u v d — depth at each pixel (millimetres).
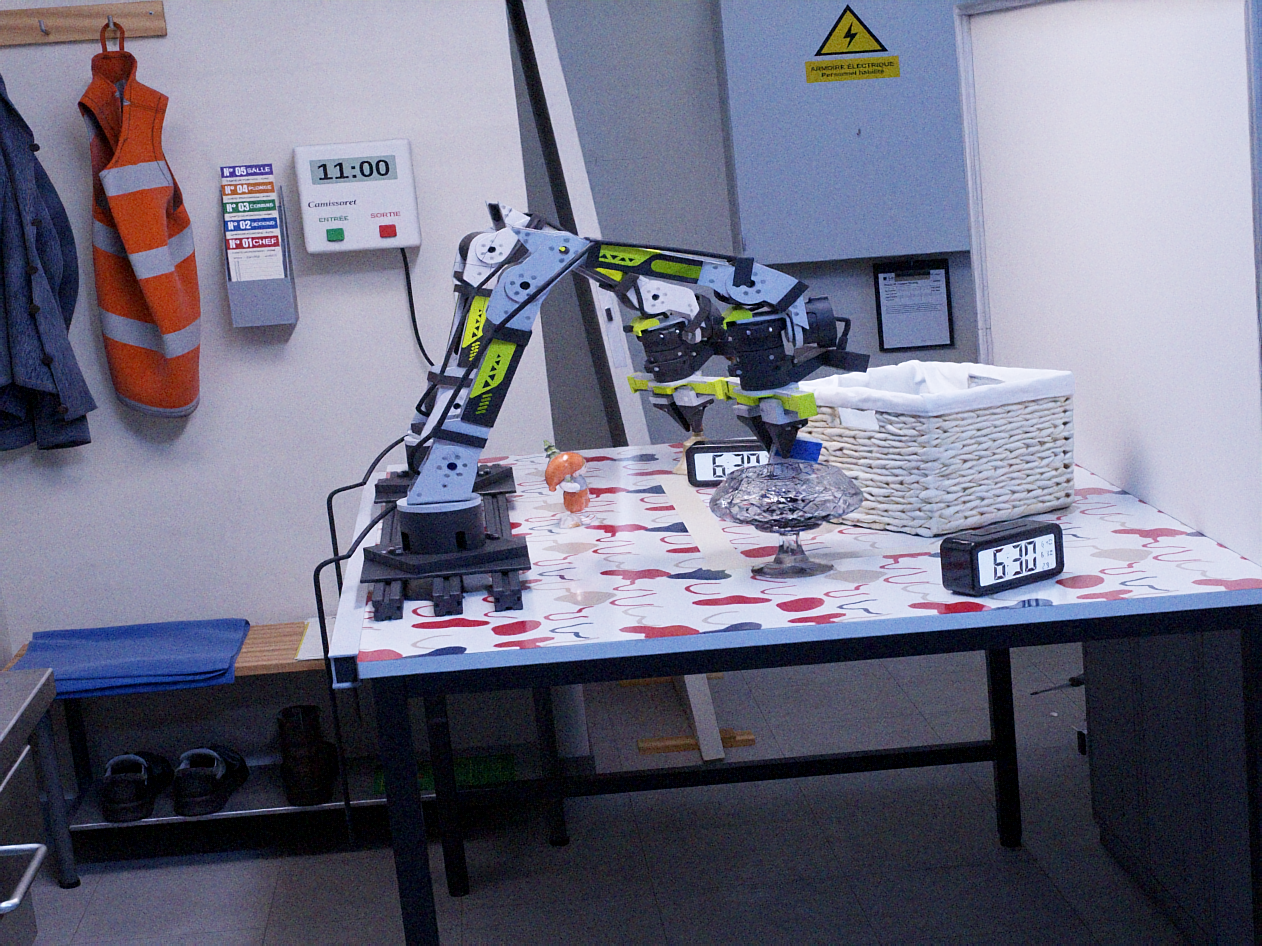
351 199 3826
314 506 4047
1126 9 2674
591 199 4035
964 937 3353
